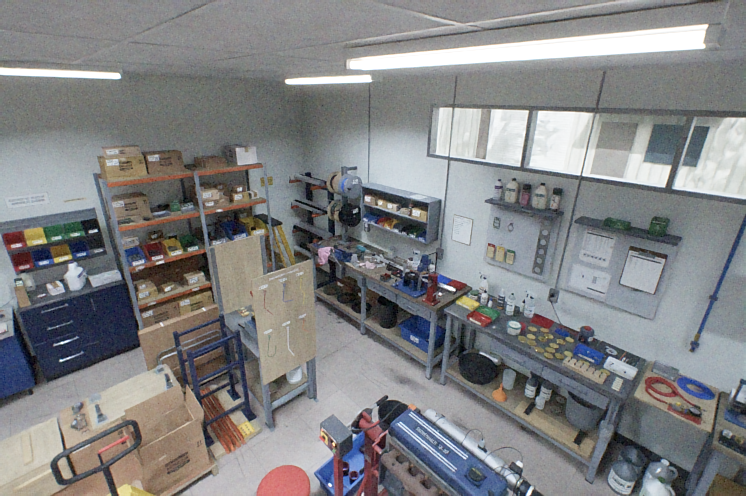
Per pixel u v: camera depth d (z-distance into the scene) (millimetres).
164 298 4220
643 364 2777
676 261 2555
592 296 2985
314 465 2923
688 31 850
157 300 4172
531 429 3098
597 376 2608
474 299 3614
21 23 1129
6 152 3395
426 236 3923
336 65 2493
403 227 4216
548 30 996
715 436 2186
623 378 2634
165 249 4200
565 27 966
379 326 4372
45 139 3556
